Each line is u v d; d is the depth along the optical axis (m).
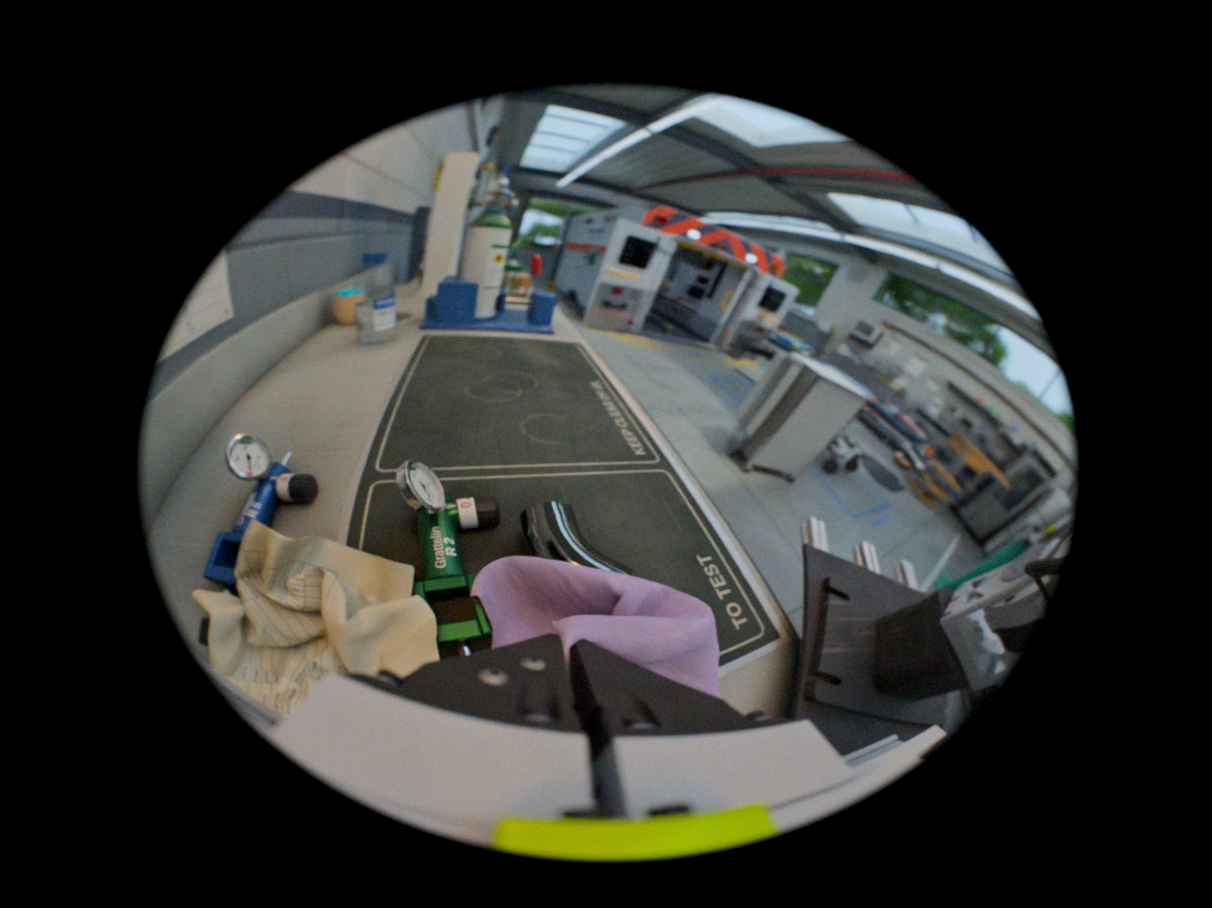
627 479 0.294
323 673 0.094
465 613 0.163
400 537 0.188
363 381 0.313
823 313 4.800
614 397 0.417
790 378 1.462
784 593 1.255
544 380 0.408
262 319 0.233
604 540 0.234
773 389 1.599
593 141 2.413
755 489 1.829
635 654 0.113
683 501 0.290
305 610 0.106
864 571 0.239
